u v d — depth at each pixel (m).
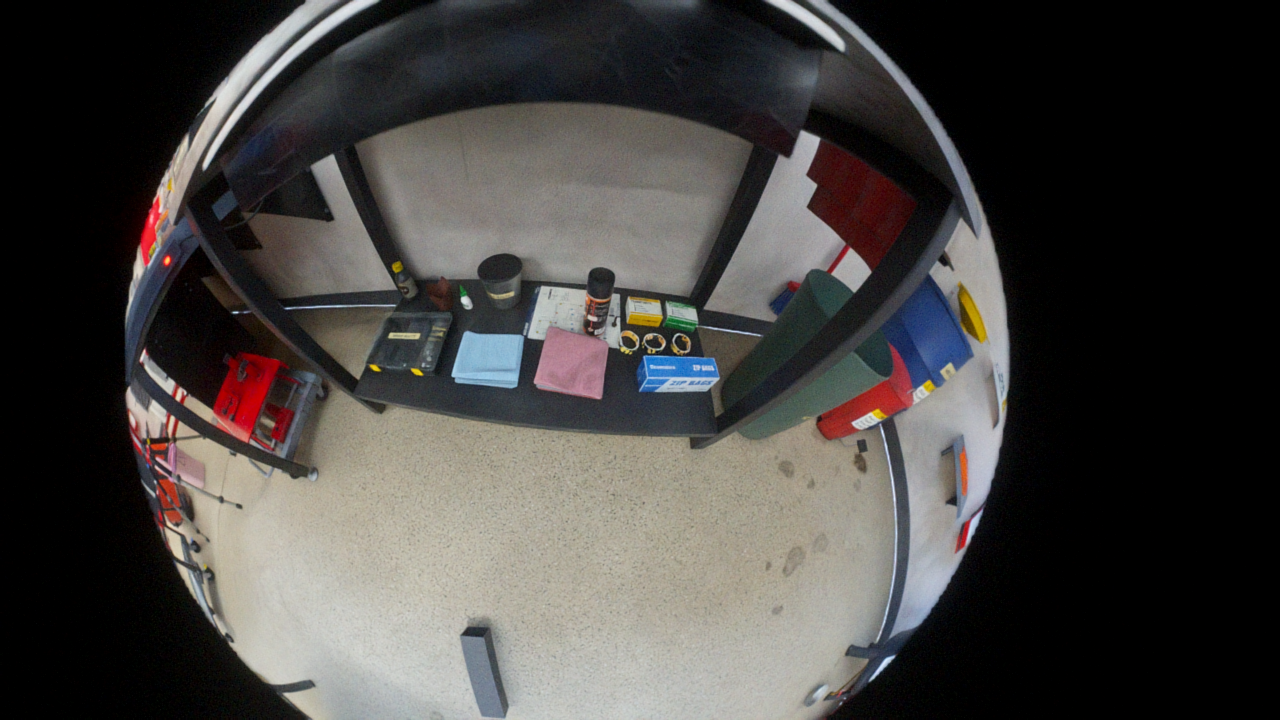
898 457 0.528
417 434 0.724
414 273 0.868
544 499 0.645
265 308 0.287
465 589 0.486
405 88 0.074
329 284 0.903
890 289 0.141
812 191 0.418
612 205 0.620
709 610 0.440
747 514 0.594
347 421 0.721
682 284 0.827
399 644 0.342
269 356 0.854
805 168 0.375
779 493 0.617
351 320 0.984
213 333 0.424
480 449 0.714
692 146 0.438
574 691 0.313
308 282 0.880
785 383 0.355
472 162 0.523
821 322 0.365
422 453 0.692
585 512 0.627
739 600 0.441
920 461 0.372
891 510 0.445
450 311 0.765
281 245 0.655
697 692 0.264
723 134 0.389
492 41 0.059
